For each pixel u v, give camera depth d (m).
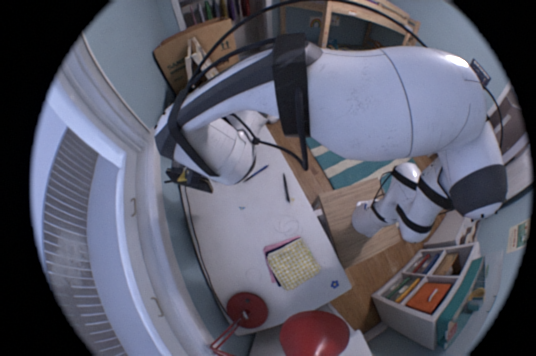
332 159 1.495
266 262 0.547
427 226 0.275
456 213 0.986
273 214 0.615
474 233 0.602
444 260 0.697
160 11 0.505
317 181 1.419
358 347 0.279
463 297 0.234
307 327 0.178
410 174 0.348
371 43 1.890
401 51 0.060
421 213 0.274
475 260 0.335
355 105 0.086
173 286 0.311
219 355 0.191
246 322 0.439
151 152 0.474
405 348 0.408
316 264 0.530
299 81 0.085
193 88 0.152
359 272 1.113
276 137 1.603
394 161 1.495
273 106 0.106
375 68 0.072
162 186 0.543
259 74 0.087
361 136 0.101
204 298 0.457
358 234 0.654
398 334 0.608
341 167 1.463
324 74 0.082
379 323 0.892
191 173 0.345
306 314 0.205
